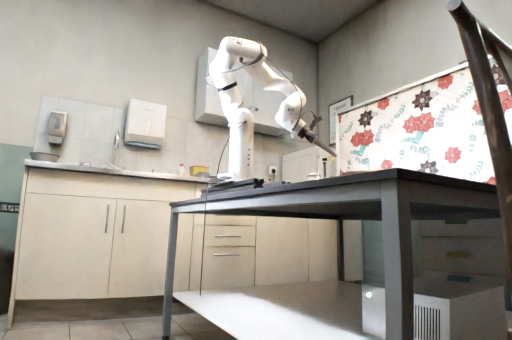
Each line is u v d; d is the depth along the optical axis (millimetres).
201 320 2059
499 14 2117
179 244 2151
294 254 2581
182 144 2873
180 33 3039
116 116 2639
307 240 2663
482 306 997
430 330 940
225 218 2338
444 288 1084
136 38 2826
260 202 1006
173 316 2124
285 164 3294
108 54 2689
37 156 1870
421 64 2647
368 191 655
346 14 3353
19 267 1699
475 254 1677
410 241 597
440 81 1900
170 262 1748
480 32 541
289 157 3247
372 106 2324
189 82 3008
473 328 954
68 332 1664
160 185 2148
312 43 3859
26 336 1549
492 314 1023
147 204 2090
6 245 2143
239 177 1264
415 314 992
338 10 3295
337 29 3616
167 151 2798
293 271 2552
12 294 1661
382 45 3030
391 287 584
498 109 493
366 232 2937
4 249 1972
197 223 2231
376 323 1111
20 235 1733
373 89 3065
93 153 2514
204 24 3179
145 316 2043
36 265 1743
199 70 3020
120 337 1668
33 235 1760
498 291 1063
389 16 2990
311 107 3701
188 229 2195
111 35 2723
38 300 1770
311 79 3765
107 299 1953
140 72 2799
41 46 2439
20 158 2269
